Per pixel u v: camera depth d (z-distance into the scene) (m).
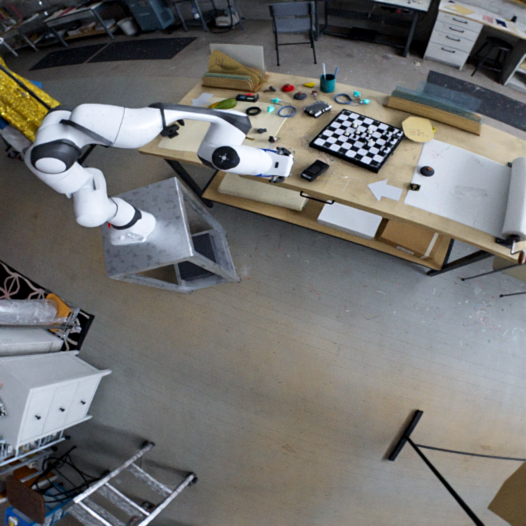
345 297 1.884
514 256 0.966
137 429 1.793
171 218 1.156
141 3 2.380
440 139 1.124
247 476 1.633
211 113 0.609
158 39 2.967
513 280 1.765
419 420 1.617
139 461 1.723
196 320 1.953
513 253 0.887
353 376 1.751
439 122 1.148
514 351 1.642
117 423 1.817
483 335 1.705
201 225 2.123
